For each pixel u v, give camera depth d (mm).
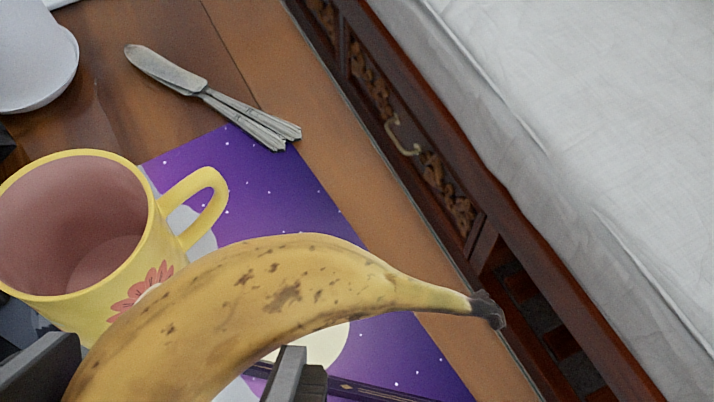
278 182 424
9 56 408
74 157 316
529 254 717
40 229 336
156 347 151
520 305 966
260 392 351
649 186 572
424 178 941
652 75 647
